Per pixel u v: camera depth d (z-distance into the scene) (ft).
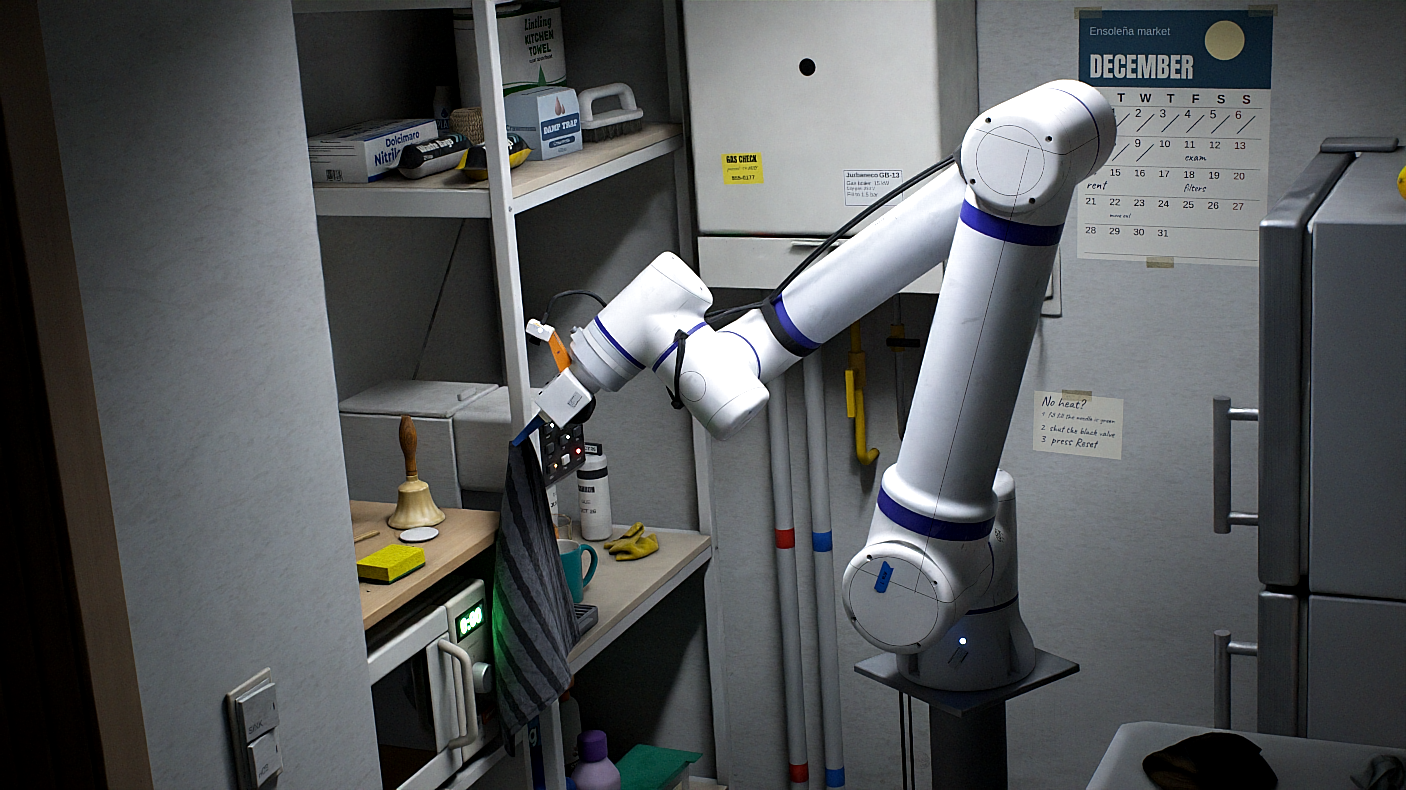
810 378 11.664
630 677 13.025
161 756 6.639
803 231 10.934
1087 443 11.418
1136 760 4.679
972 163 8.366
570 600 10.074
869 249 9.307
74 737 6.368
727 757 12.609
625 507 12.707
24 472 6.158
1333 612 8.623
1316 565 8.599
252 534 7.031
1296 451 8.511
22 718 6.434
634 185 12.096
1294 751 4.670
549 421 9.438
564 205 12.314
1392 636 8.552
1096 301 11.186
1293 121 10.528
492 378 12.491
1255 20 10.467
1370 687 8.646
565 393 9.407
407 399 10.698
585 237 12.316
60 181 6.039
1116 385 11.267
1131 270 11.065
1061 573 11.687
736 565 12.506
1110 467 11.405
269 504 7.113
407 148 10.234
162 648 6.618
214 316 6.786
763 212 10.992
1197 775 4.495
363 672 7.703
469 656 9.758
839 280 9.402
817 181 10.824
